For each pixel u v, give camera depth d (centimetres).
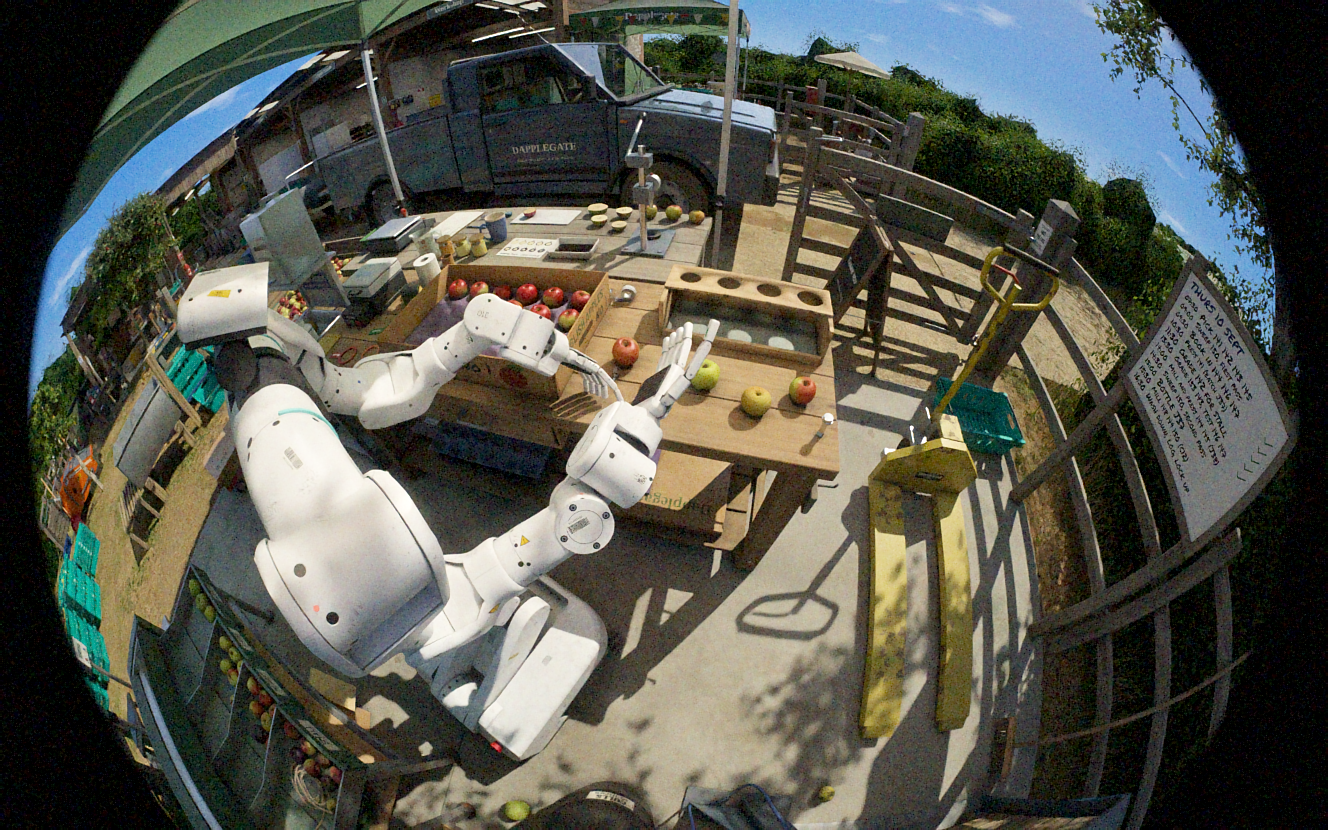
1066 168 299.0
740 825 72.6
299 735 47.1
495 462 151.3
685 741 108.8
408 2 83.3
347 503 21.8
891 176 169.7
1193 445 41.9
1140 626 71.6
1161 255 277.3
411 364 64.8
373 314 115.2
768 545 125.5
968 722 97.4
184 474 154.8
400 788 81.4
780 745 105.9
